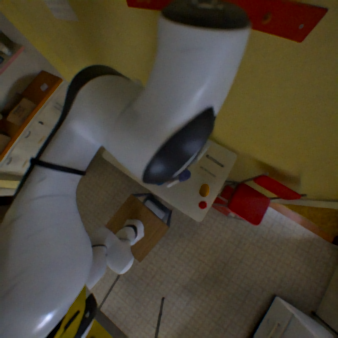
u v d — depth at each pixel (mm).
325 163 467
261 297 1194
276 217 1357
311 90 304
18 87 1216
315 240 1234
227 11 56
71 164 134
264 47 289
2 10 633
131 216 834
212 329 1188
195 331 1206
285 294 1164
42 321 80
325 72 258
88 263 131
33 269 83
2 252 81
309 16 199
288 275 1201
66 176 135
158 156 84
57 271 95
